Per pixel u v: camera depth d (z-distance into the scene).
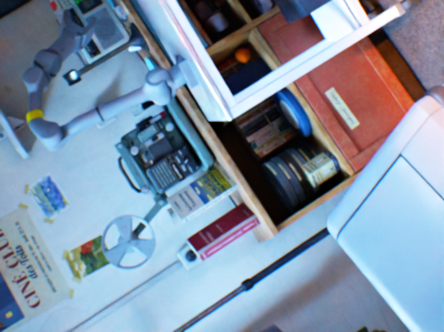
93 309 3.056
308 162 2.931
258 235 3.056
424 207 1.352
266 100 3.165
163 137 2.984
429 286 1.330
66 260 3.092
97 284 3.079
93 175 3.178
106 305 3.063
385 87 2.962
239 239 3.156
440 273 1.320
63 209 3.137
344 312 3.115
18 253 3.086
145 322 3.057
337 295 3.129
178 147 3.021
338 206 1.465
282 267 3.141
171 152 2.963
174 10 2.519
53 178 3.164
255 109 3.153
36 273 3.073
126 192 3.170
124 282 3.088
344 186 2.858
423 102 1.384
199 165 2.969
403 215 1.375
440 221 1.330
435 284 1.323
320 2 2.665
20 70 3.260
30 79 2.711
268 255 3.148
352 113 2.930
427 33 2.752
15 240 3.097
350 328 3.102
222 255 3.136
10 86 3.241
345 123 2.919
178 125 3.004
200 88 2.665
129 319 3.056
